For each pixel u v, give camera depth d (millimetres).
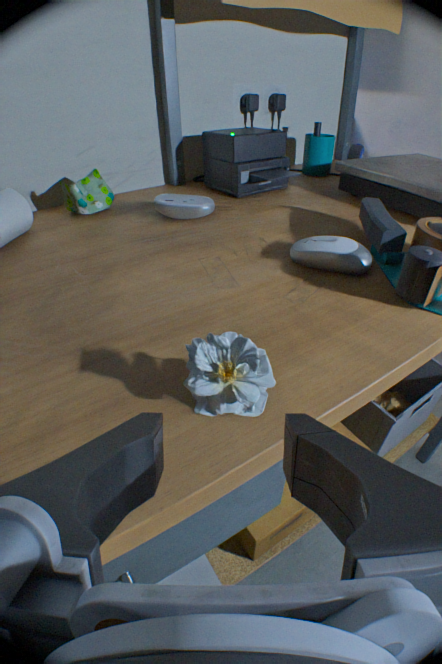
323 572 852
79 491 79
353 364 289
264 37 695
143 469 113
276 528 663
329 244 418
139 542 197
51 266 444
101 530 93
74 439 231
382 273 419
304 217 581
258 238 508
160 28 559
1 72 485
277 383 272
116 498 101
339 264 408
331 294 379
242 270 427
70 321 343
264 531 648
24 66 501
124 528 184
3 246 508
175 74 620
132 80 614
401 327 330
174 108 658
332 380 274
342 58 828
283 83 787
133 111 649
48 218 604
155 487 121
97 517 91
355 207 628
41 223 584
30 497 75
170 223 562
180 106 693
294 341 314
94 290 391
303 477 114
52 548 55
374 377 276
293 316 346
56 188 651
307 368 286
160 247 485
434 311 348
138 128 674
